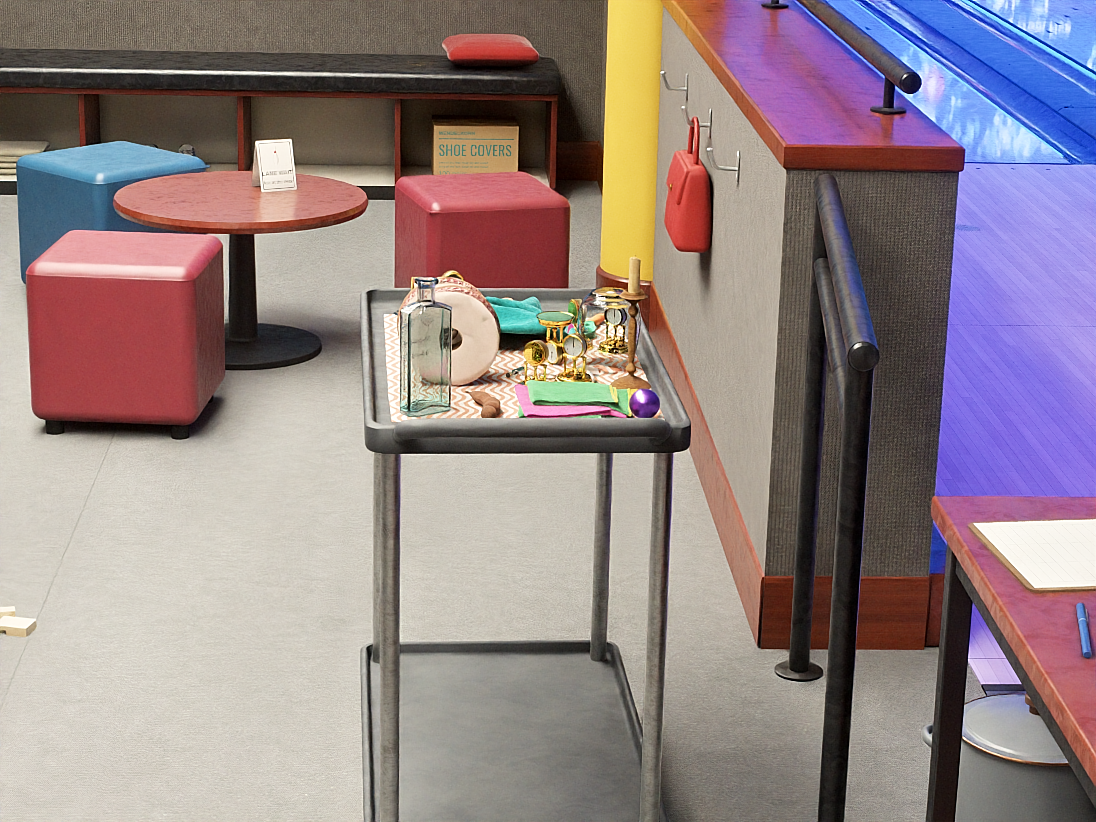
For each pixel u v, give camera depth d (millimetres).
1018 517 2921
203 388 5646
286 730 4079
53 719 4100
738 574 4751
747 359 4693
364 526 5074
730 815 3810
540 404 3257
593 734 3765
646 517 5171
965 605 2984
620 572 4846
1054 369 6372
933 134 4323
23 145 8350
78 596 4650
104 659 4355
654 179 6548
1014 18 13334
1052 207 8401
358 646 4442
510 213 6306
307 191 6341
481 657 4052
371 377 3383
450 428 3071
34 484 5286
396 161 8244
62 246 5665
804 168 4208
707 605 4683
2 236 7606
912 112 4546
